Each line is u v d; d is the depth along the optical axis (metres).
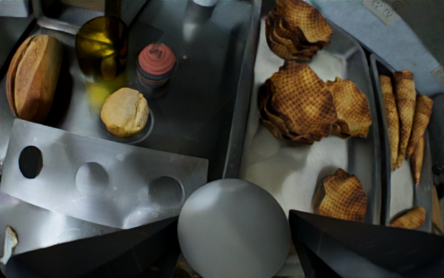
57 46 0.261
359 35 0.588
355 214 0.374
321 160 0.426
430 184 0.495
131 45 0.369
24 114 0.228
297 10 0.439
